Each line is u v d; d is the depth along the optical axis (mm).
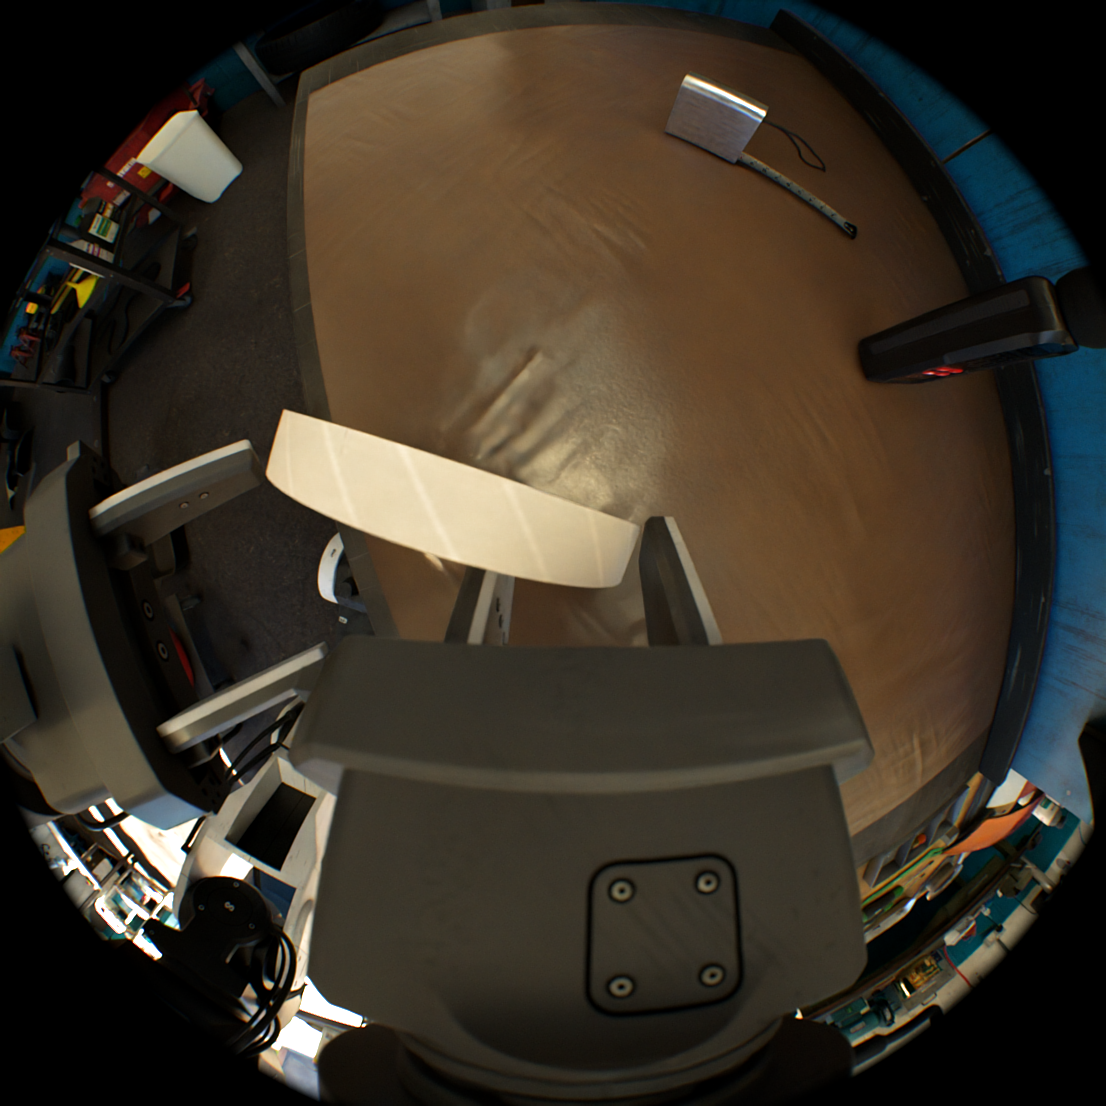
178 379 964
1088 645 131
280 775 413
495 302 184
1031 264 100
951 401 199
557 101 158
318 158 156
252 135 756
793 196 175
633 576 208
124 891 920
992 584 225
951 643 229
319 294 177
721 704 56
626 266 183
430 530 75
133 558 74
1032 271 104
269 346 981
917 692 233
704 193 175
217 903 188
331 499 73
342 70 132
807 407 198
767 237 181
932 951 573
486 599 89
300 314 179
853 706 53
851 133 157
